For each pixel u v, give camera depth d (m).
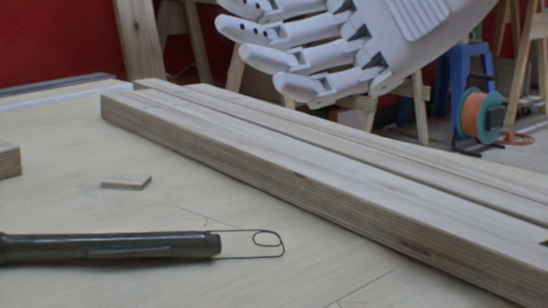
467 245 0.529
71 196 0.698
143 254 0.549
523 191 0.633
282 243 0.578
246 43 0.405
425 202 0.604
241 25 0.414
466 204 0.610
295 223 0.648
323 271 0.557
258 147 0.751
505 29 5.070
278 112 0.899
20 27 2.630
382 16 0.425
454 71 3.749
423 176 0.669
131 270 0.550
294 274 0.552
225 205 0.687
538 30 4.083
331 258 0.580
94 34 2.860
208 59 3.290
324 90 0.424
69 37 2.785
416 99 3.495
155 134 0.878
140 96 0.980
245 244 0.603
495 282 0.513
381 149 0.752
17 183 0.729
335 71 3.331
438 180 0.659
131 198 0.698
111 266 0.555
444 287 0.533
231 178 0.761
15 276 0.530
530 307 0.490
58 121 0.969
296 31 0.439
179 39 3.156
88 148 0.852
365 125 3.247
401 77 0.429
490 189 0.637
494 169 0.808
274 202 0.697
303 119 0.867
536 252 0.507
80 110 1.030
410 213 0.580
